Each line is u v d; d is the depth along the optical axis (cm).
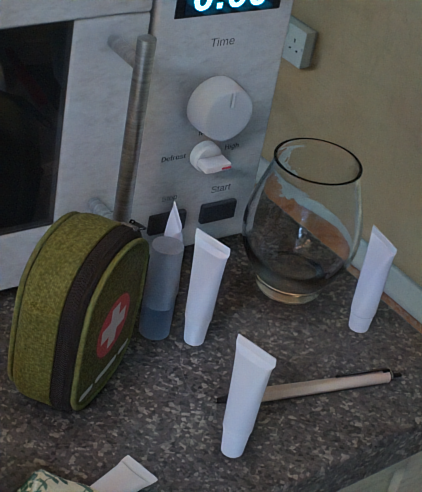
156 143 77.6
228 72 77.5
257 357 65.8
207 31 74.4
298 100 254.8
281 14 77.1
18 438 68.4
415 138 227.7
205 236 74.4
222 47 75.9
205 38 74.6
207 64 76.0
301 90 253.1
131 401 72.8
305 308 83.9
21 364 67.3
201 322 76.8
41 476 60.6
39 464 66.9
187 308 76.9
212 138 77.2
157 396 73.6
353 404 75.9
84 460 67.8
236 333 80.3
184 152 79.6
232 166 83.0
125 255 66.8
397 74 227.5
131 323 73.7
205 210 83.5
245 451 70.7
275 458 70.6
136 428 70.8
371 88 234.7
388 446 74.3
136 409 72.3
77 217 67.8
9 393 71.5
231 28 75.4
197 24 73.6
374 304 80.8
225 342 79.3
